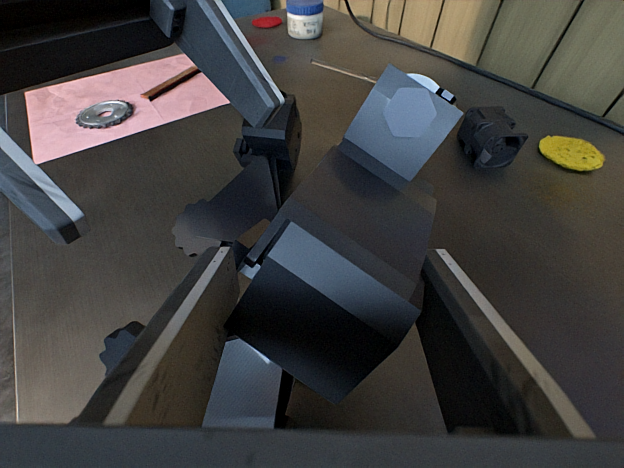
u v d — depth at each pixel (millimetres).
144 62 503
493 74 444
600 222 267
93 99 422
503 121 300
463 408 60
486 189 296
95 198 295
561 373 189
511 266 239
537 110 389
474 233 261
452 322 65
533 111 388
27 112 403
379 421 173
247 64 119
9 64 98
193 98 420
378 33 555
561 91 417
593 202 283
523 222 268
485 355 54
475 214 275
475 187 298
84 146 350
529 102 403
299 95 423
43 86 451
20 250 255
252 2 819
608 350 197
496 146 302
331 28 597
